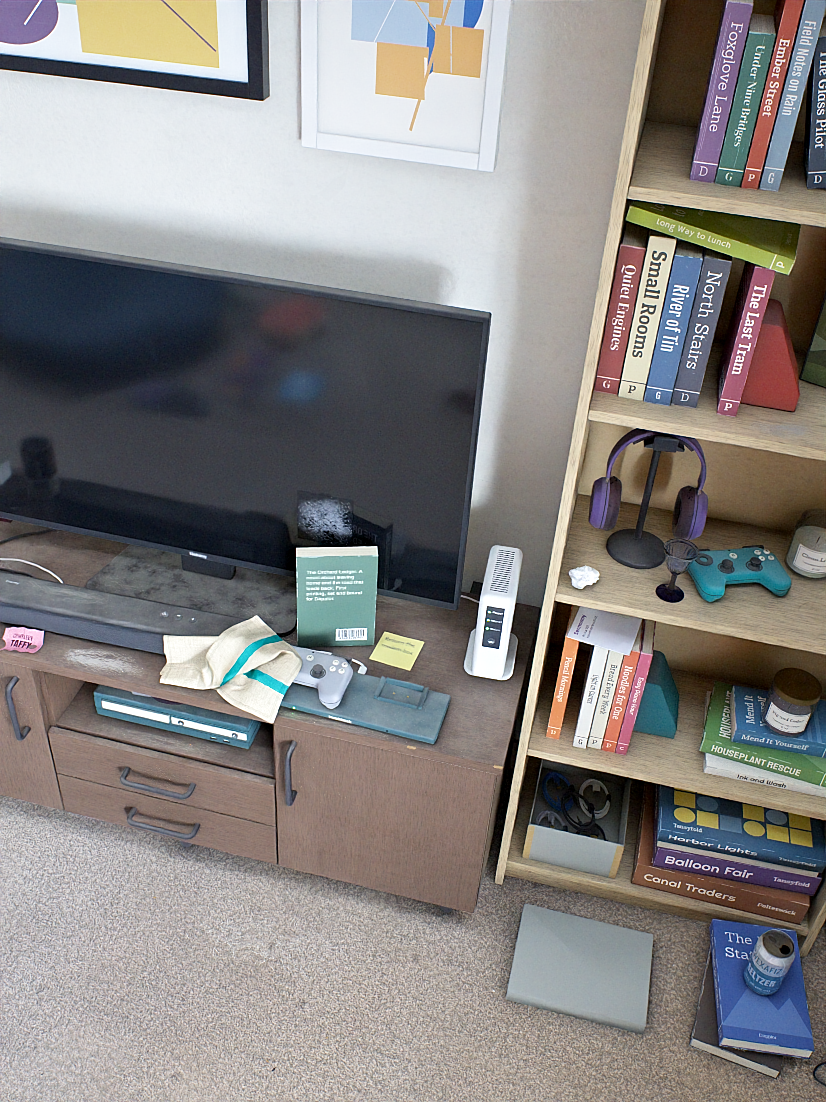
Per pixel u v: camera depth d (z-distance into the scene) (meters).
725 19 1.206
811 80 1.274
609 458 1.670
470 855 1.874
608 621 1.808
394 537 1.822
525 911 2.068
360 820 1.891
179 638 1.814
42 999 1.906
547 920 2.055
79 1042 1.848
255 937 2.027
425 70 1.544
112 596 1.897
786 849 1.946
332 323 1.610
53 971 1.949
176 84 1.639
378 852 1.934
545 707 1.986
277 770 1.865
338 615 1.863
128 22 1.606
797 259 1.572
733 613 1.667
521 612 2.010
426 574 1.853
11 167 1.824
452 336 1.574
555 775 2.263
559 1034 1.907
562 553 1.630
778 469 1.781
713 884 2.015
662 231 1.369
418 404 1.657
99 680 1.830
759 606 1.684
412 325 1.580
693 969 2.021
